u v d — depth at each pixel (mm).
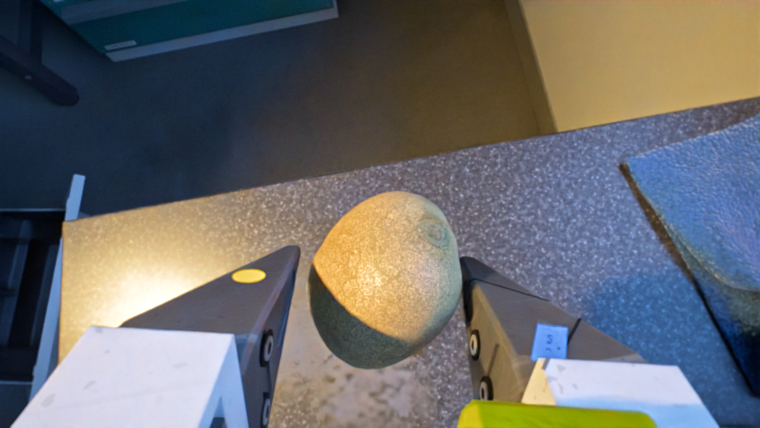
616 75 786
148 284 302
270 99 1299
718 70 553
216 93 1321
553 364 70
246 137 1276
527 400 74
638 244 278
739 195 265
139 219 315
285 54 1332
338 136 1249
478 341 106
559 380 67
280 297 105
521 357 82
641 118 299
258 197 310
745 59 511
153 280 302
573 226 285
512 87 1236
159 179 1269
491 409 50
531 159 298
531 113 1212
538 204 290
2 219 1212
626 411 52
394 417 267
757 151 275
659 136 294
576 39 913
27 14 1232
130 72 1368
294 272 125
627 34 732
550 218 287
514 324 94
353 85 1284
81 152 1315
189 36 1300
